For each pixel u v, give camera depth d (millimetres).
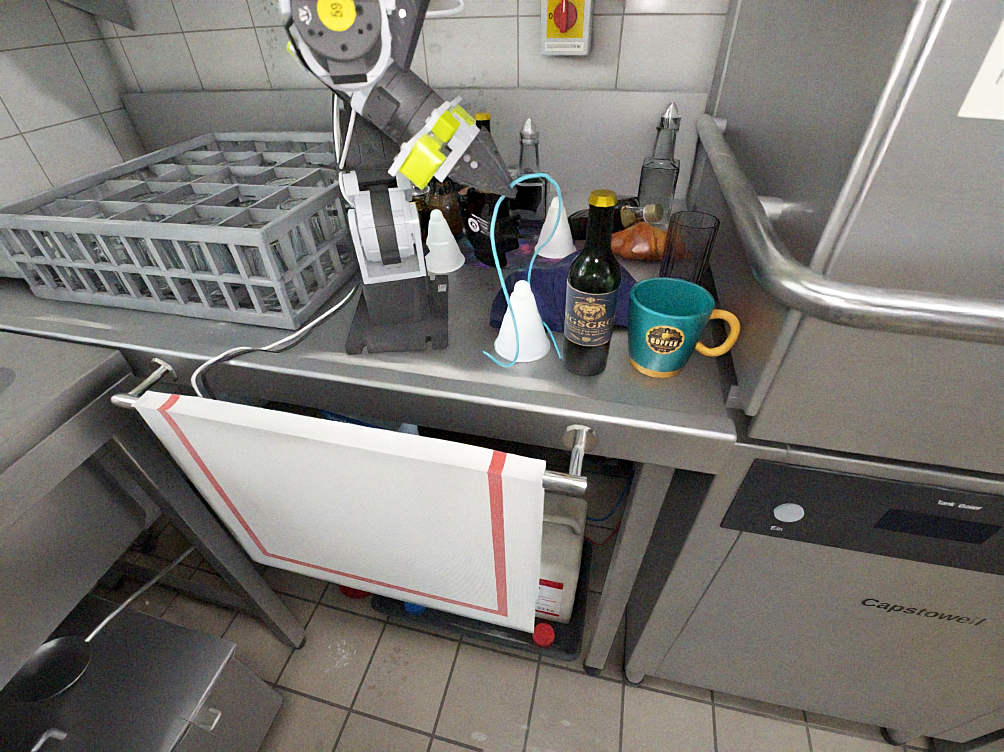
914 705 740
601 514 1378
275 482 544
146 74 1092
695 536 577
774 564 576
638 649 842
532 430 480
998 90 247
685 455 450
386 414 521
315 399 536
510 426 484
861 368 380
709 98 848
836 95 325
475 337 586
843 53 320
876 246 317
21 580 532
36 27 925
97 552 623
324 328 612
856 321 285
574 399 466
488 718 987
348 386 506
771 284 317
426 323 596
